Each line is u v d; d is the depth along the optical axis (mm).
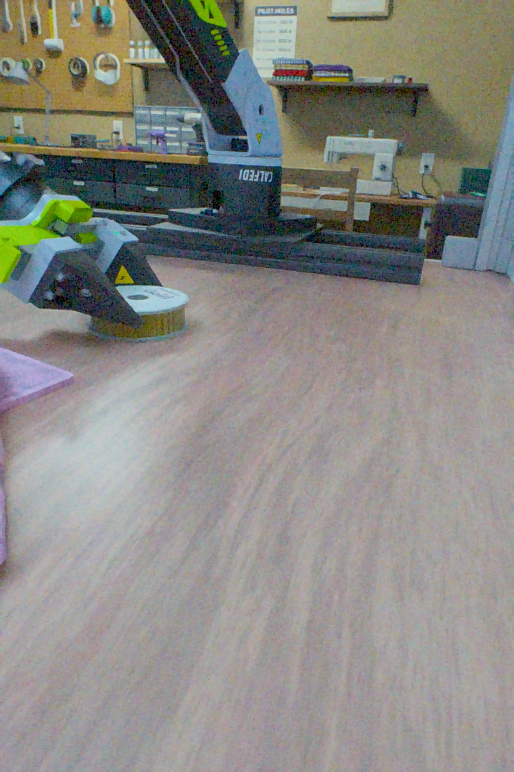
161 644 146
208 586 166
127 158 3003
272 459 237
